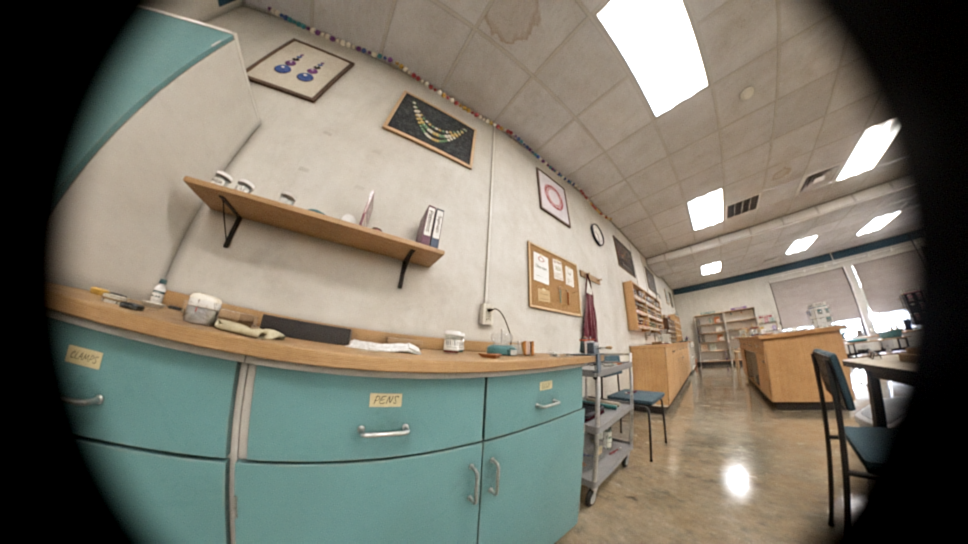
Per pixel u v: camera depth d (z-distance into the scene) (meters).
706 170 1.828
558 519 0.529
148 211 0.273
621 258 3.022
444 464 0.397
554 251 1.820
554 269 1.724
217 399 0.199
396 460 0.345
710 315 5.346
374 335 0.815
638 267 3.714
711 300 5.413
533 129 1.835
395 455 0.349
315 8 0.741
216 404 0.196
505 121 1.777
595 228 2.583
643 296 2.997
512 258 1.461
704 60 0.867
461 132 1.481
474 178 1.445
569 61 1.178
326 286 0.755
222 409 0.200
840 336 0.783
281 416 0.256
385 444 0.346
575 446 0.669
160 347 0.158
